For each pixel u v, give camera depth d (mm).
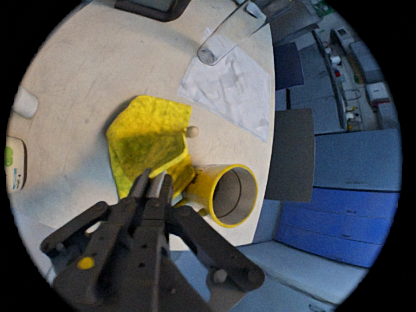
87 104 152
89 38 134
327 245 953
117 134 151
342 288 376
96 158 163
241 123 301
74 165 144
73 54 125
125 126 158
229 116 284
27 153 96
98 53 150
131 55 181
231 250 54
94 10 120
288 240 1391
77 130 146
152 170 105
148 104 181
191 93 240
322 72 1309
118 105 178
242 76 313
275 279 791
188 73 237
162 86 213
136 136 171
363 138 827
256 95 337
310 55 1482
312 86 1464
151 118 189
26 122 92
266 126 352
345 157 1003
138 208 82
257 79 346
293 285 646
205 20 262
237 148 294
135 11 162
